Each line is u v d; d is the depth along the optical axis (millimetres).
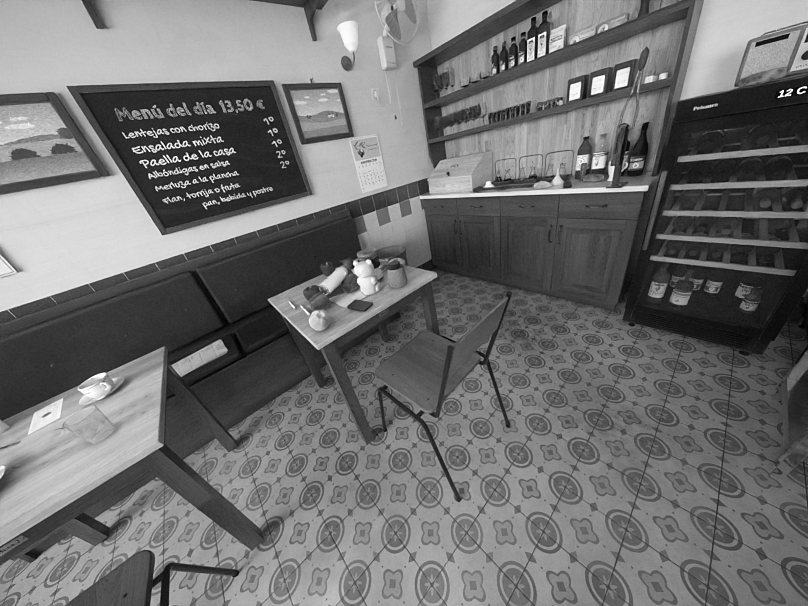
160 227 1468
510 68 1893
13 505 620
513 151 2241
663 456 1054
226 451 1495
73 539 1221
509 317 2065
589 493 1000
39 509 598
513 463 1148
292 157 1833
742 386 1230
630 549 848
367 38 1978
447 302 2451
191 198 1532
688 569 784
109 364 1413
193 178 1515
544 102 1852
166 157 1419
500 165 2380
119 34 1217
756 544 797
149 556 712
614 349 1582
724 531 837
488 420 1348
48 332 1240
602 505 961
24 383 1228
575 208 1721
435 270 3151
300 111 1793
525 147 2157
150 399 883
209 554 1069
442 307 2392
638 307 1574
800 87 885
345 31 1725
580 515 950
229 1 1434
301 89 1759
